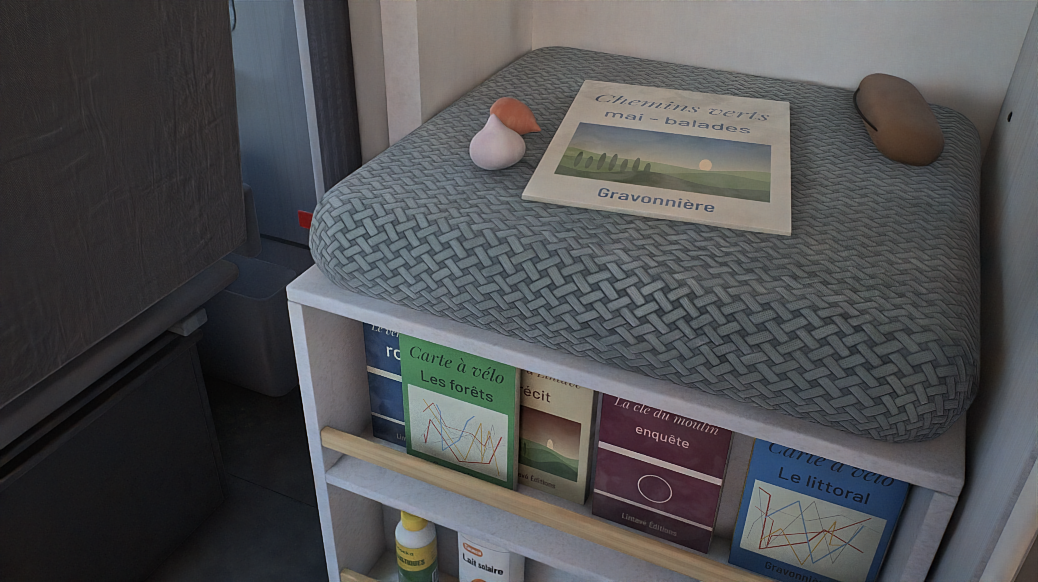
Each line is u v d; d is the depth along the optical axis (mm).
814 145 804
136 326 867
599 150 767
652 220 672
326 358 797
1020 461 462
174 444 1022
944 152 796
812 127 839
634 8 1025
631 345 611
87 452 900
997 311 637
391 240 672
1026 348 516
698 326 589
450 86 926
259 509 1130
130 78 704
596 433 790
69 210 691
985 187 873
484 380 755
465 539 866
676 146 778
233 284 1288
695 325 590
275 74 1063
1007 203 717
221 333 1220
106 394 903
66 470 879
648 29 1031
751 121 830
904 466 570
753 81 947
